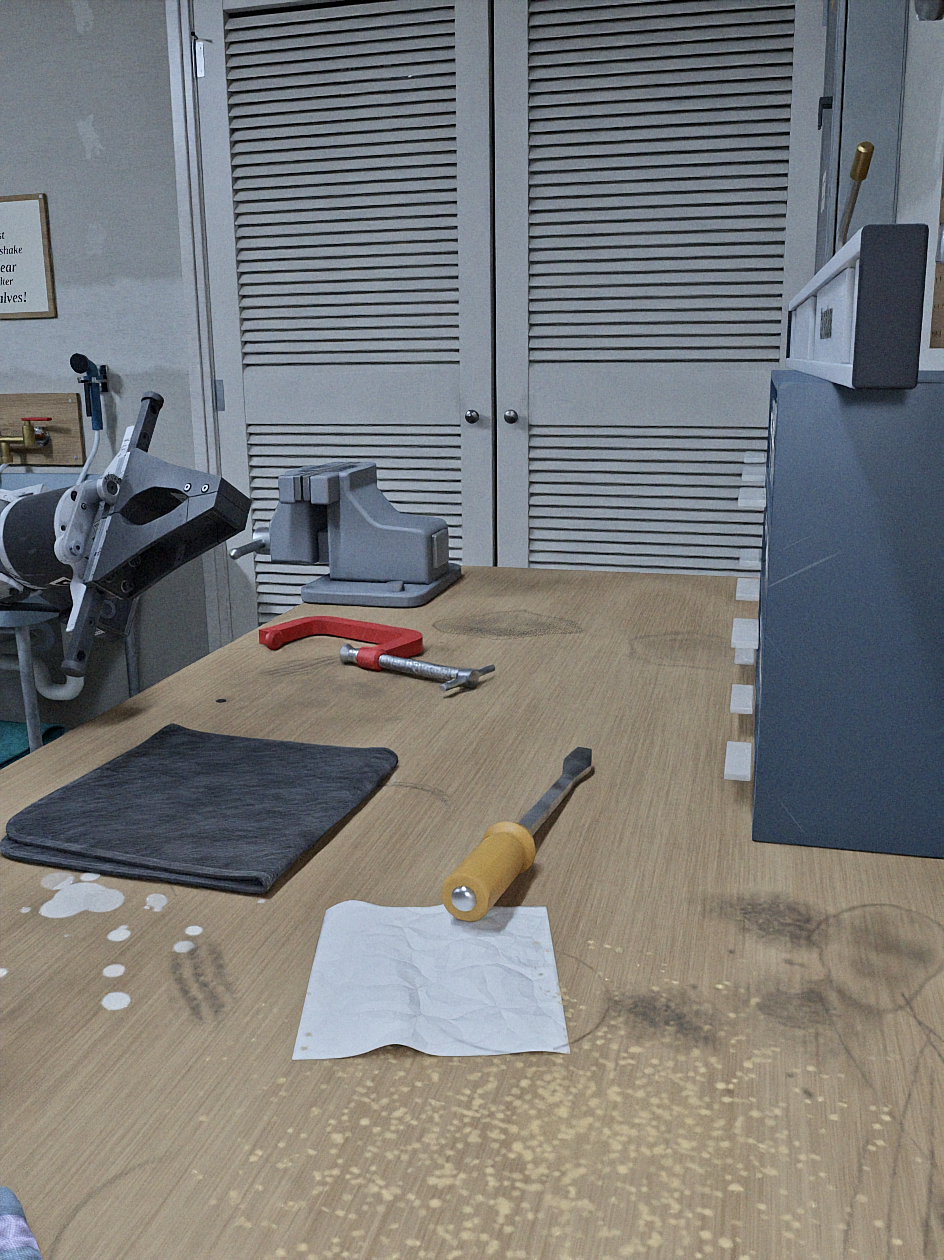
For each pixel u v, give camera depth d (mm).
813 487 479
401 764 635
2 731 2698
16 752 2581
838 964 420
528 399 2413
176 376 2618
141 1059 367
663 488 2397
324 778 591
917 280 358
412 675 811
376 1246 288
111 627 692
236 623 2744
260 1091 351
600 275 2321
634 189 2248
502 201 2318
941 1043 370
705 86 2173
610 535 2451
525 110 2258
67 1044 375
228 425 2614
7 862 514
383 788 600
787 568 491
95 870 499
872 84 1506
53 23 2475
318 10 2335
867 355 368
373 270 2445
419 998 398
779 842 524
